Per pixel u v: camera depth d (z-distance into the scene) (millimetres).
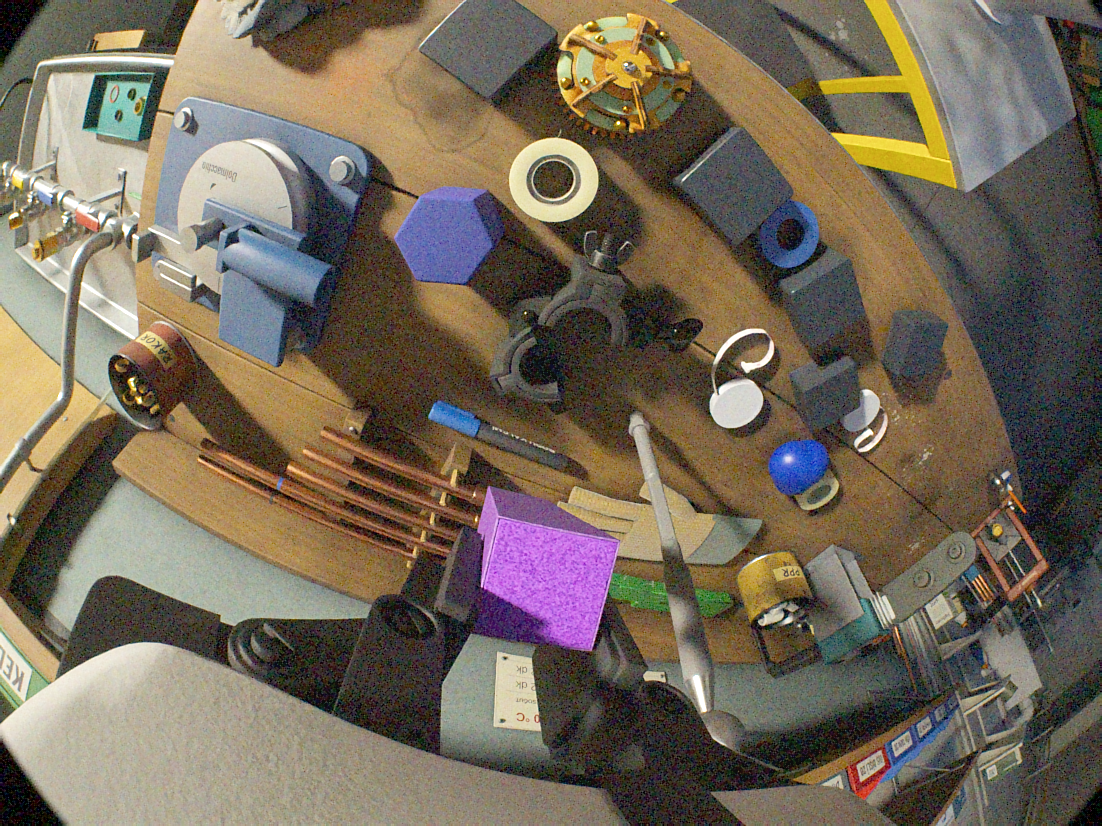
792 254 259
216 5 114
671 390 346
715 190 222
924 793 300
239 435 360
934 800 236
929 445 412
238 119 179
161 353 254
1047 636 1951
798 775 241
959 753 543
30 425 174
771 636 659
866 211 249
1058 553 2367
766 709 532
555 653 89
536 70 199
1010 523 524
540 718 75
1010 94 141
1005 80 133
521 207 237
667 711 57
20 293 218
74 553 182
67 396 216
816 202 249
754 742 465
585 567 75
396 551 407
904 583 422
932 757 514
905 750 300
